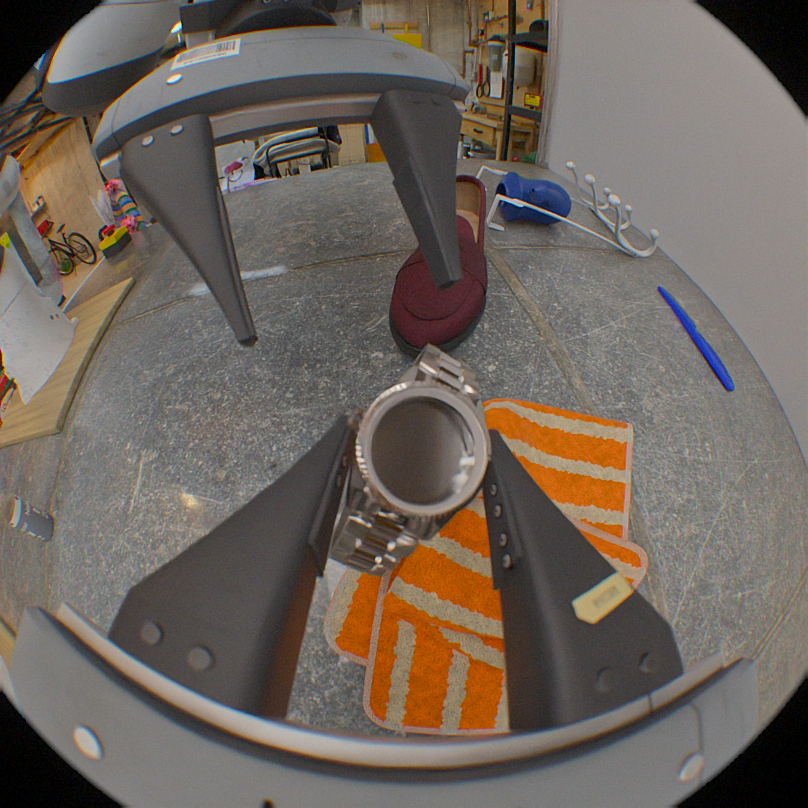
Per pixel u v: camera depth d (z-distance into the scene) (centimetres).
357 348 26.6
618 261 35.8
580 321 28.0
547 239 38.2
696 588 12.6
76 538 15.9
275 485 6.5
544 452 19.6
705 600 11.8
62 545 15.1
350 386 24.4
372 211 44.0
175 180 5.7
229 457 21.1
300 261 35.9
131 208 83.2
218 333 29.2
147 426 22.9
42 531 14.1
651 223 40.2
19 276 17.6
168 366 27.0
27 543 13.9
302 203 49.2
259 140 266.8
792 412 17.6
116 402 24.7
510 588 5.4
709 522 15.3
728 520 14.8
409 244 36.8
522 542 5.6
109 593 13.8
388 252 35.8
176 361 27.3
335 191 51.7
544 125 56.1
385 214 43.0
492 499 7.5
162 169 5.4
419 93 8.0
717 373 23.0
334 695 12.0
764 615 7.8
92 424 23.2
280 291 32.4
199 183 6.0
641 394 22.7
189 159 5.7
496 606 13.6
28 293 20.3
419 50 7.4
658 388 23.0
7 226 81.9
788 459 15.8
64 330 29.4
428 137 8.3
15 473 18.6
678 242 35.4
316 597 15.7
